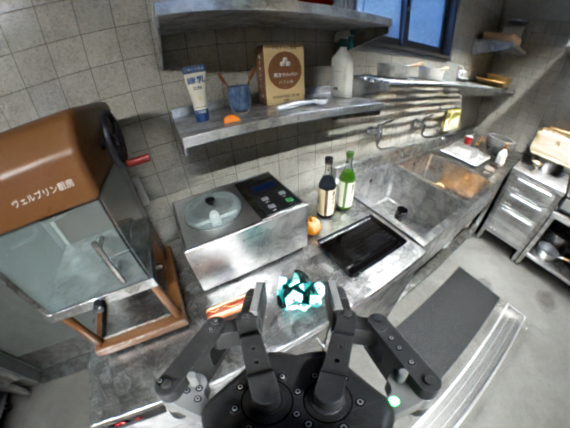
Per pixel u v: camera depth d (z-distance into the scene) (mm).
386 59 977
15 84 380
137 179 699
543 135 1194
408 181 1297
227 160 872
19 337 772
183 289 695
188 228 642
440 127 1580
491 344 1046
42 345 873
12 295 678
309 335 582
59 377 930
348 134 1120
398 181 1370
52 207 266
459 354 1041
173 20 389
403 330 1237
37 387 851
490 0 1117
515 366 894
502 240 1751
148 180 747
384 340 106
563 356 844
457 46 1191
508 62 1411
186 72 516
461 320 1217
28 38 348
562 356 846
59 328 893
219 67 670
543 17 1030
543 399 711
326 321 596
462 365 986
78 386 915
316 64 829
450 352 1063
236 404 76
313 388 84
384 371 103
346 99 781
